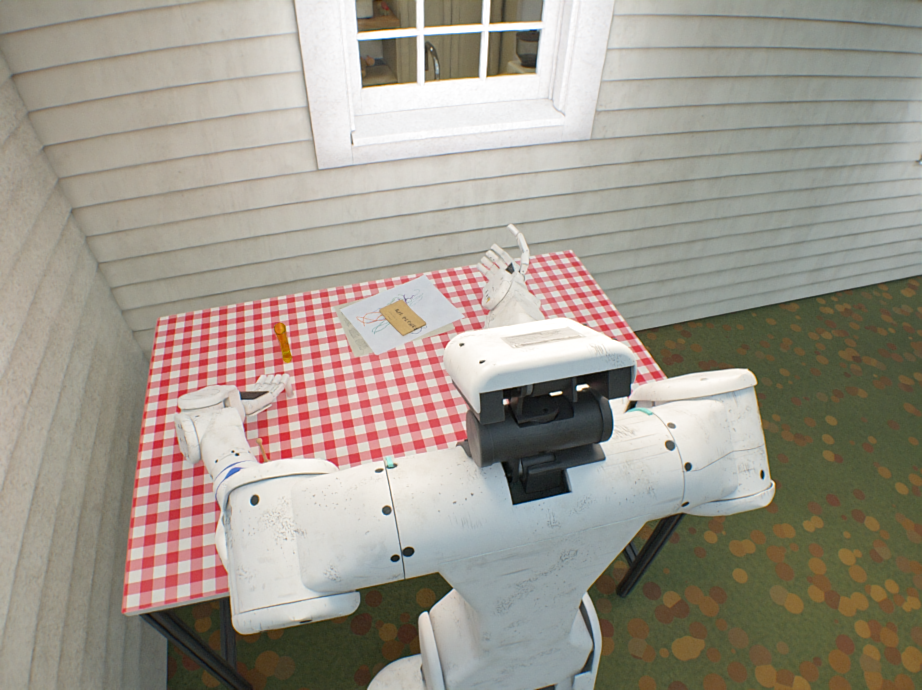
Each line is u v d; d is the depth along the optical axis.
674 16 1.585
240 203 1.652
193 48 1.324
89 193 1.496
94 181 1.480
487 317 1.109
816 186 2.246
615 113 1.777
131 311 1.814
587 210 2.026
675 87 1.758
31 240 1.257
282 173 1.621
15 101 1.235
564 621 0.566
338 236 1.832
